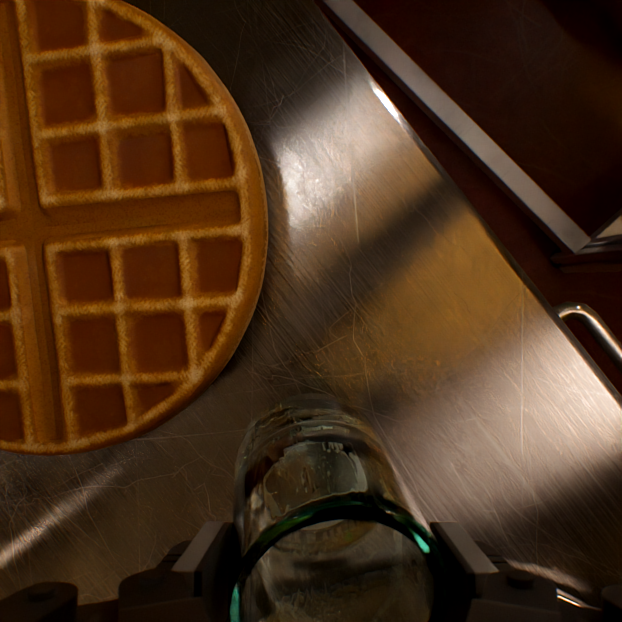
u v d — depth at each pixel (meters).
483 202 1.021
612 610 0.088
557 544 0.218
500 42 0.994
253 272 0.184
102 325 0.193
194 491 0.235
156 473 0.236
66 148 0.189
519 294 0.212
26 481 0.244
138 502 0.238
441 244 0.214
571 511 0.216
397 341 0.219
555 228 0.877
